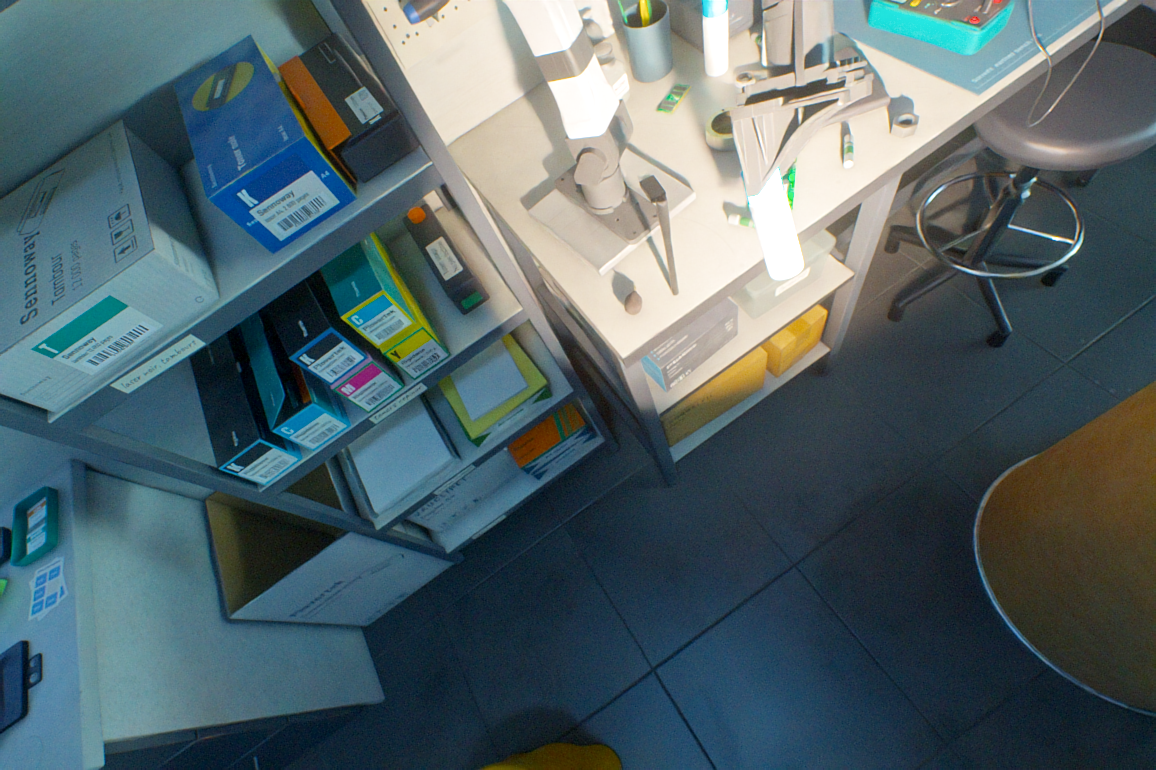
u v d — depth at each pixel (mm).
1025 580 1060
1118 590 824
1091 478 862
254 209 596
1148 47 1297
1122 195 1539
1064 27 747
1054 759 1069
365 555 1268
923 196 1713
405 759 1390
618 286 759
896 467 1383
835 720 1189
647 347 717
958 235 1621
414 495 1197
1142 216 1498
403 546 1312
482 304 947
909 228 1676
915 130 731
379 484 1200
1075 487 902
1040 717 1102
